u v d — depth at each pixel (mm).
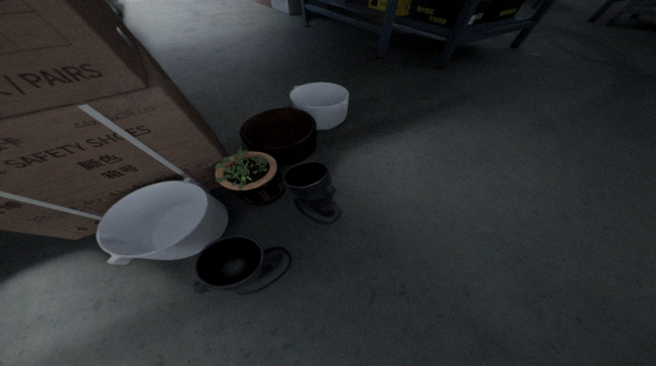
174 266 484
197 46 1425
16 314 427
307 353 381
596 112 857
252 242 341
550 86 1001
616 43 1349
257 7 2138
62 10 230
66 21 238
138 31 1665
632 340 386
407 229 535
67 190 406
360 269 474
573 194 597
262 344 390
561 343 385
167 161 461
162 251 376
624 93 950
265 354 381
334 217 545
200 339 396
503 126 806
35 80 266
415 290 445
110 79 300
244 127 639
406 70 1136
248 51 1351
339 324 408
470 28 1080
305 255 496
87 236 535
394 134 784
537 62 1179
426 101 930
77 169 382
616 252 490
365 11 1335
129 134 375
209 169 546
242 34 1579
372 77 1088
